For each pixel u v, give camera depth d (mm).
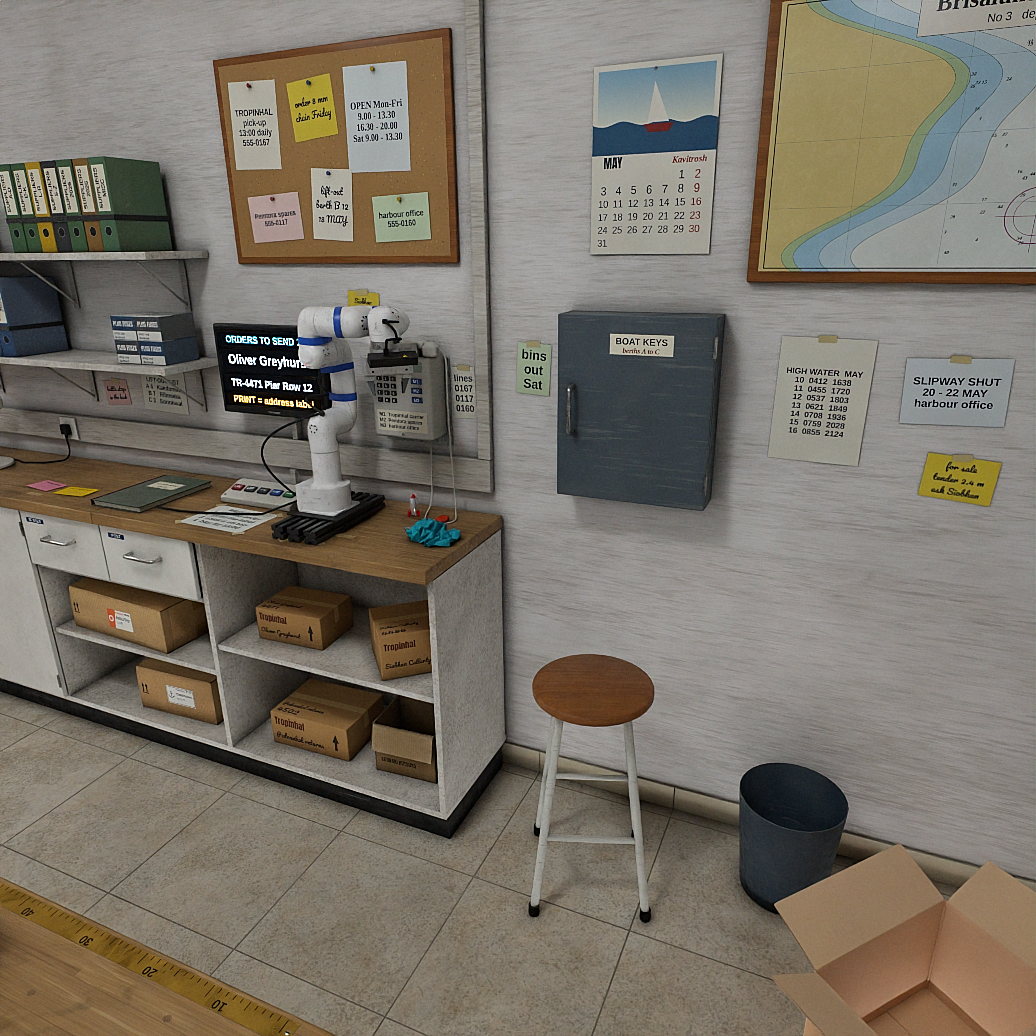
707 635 2164
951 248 1624
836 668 2040
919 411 1764
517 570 2356
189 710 2657
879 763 2075
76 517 2409
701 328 1805
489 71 1919
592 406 1977
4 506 2547
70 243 2371
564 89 1860
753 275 1799
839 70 1605
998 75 1503
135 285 2626
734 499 2009
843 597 1973
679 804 2373
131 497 2443
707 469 1919
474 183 1999
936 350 1714
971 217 1593
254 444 2594
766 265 1780
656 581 2175
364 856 2218
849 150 1643
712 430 1913
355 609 2609
